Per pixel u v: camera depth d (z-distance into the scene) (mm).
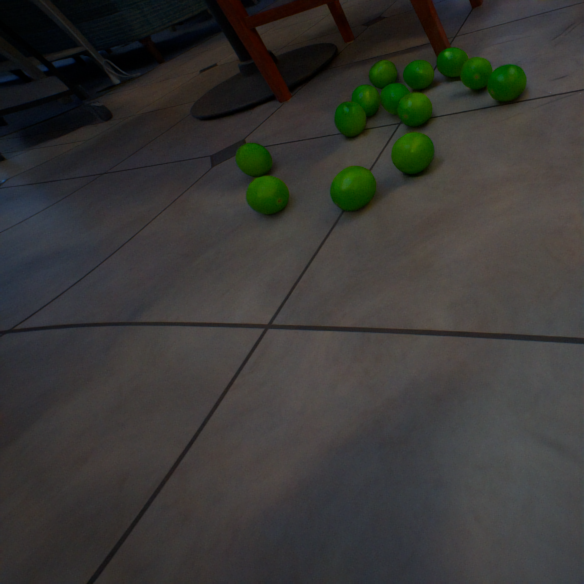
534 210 452
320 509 293
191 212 734
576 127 552
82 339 541
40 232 878
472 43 963
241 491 322
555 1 1000
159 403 415
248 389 390
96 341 528
